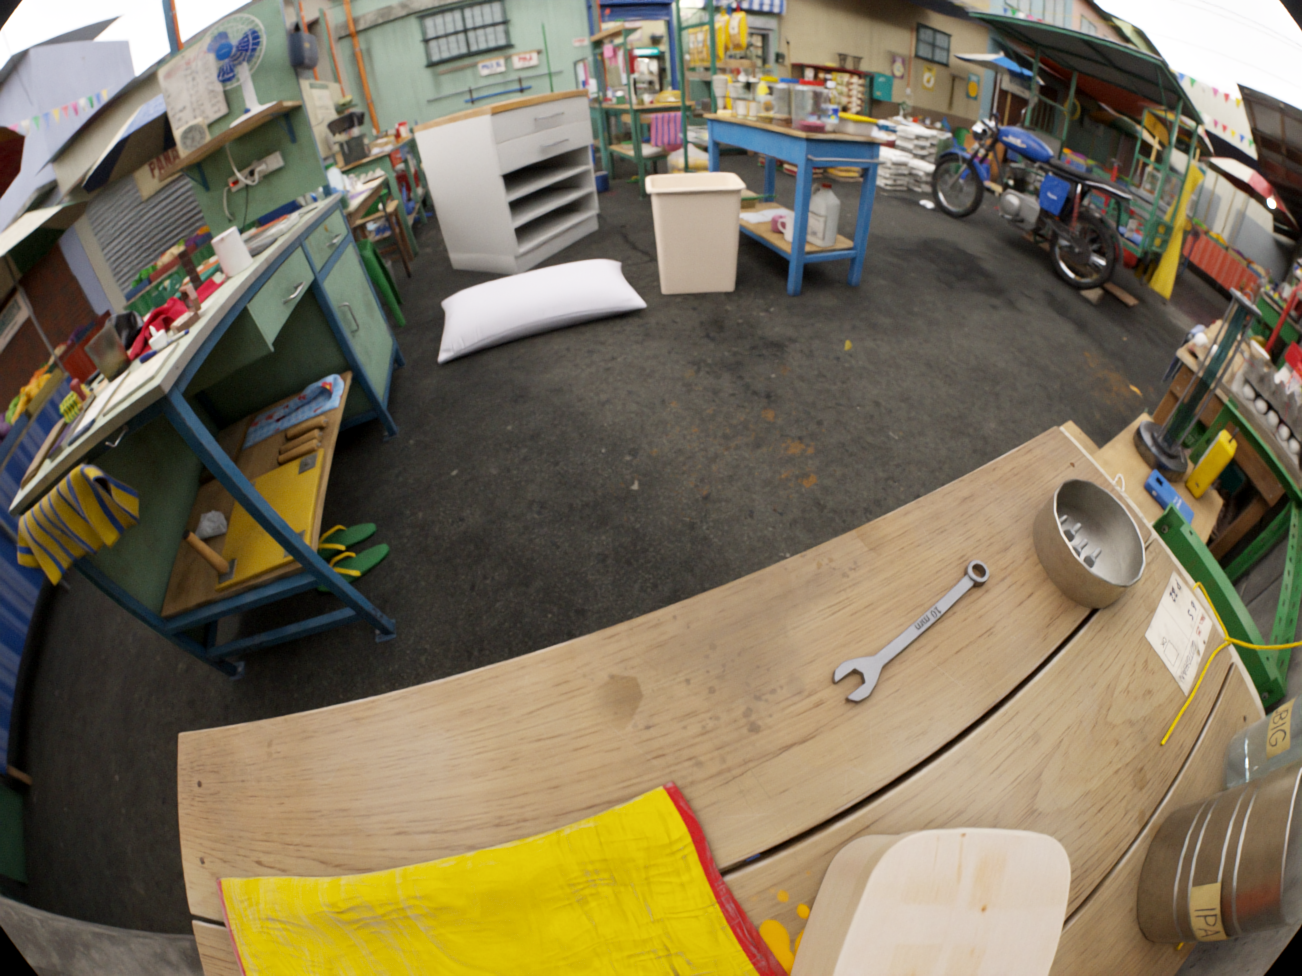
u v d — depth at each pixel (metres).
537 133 1.877
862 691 0.217
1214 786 0.099
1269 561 0.336
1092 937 0.081
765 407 1.423
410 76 3.443
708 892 0.158
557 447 1.368
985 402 1.390
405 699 0.232
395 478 1.337
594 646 0.253
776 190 3.209
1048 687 0.198
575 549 1.126
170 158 2.478
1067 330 1.752
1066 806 0.147
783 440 1.322
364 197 1.553
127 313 0.566
